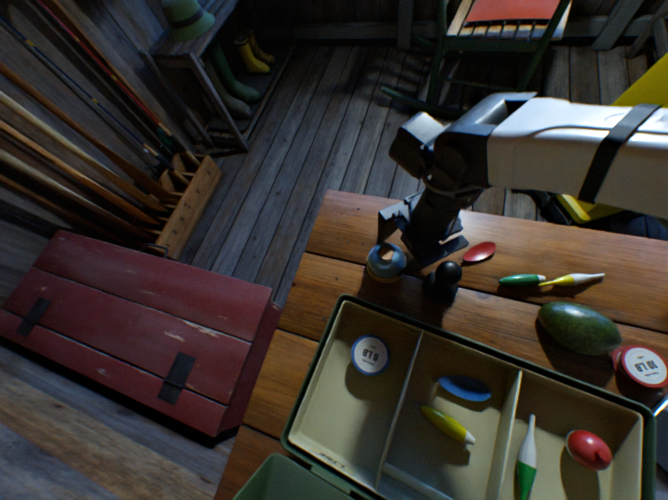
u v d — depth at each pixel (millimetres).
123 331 880
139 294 927
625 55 1532
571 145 191
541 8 1116
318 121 1762
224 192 1657
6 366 829
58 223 1216
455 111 1535
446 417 334
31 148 956
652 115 170
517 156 223
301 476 313
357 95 1797
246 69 1990
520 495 298
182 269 937
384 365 365
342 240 549
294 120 1806
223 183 1688
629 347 380
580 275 432
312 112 1807
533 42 1133
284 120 1823
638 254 444
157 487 513
